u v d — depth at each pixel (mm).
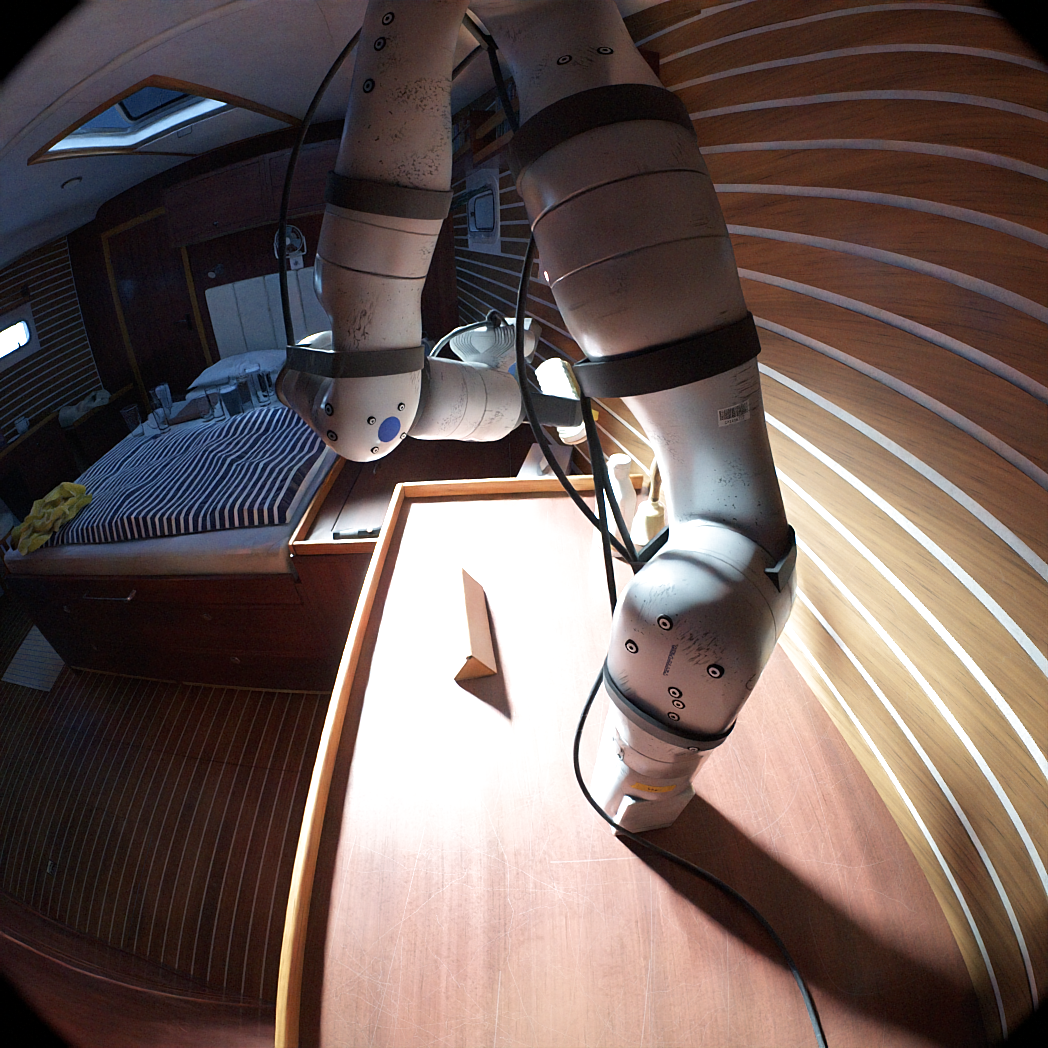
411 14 124
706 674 220
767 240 461
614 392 211
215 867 886
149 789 1026
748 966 272
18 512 1772
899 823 351
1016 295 199
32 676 1249
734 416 212
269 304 2326
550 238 179
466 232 1940
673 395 207
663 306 171
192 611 1086
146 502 1082
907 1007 179
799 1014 219
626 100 136
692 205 154
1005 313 213
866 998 209
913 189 252
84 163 973
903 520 366
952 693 306
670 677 238
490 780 445
